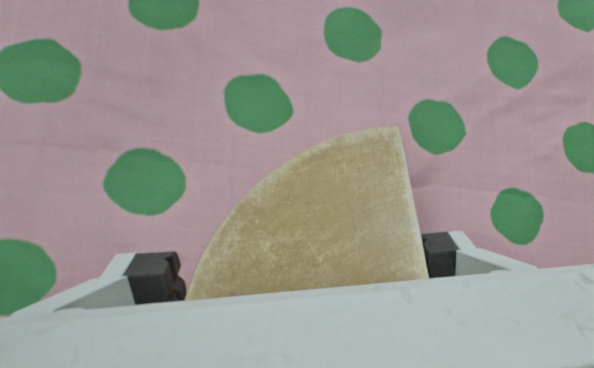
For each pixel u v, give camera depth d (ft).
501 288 0.357
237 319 0.310
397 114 0.603
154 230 0.512
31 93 0.501
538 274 0.379
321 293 0.343
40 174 0.492
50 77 0.509
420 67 0.622
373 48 0.610
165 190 0.520
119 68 0.530
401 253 0.473
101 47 0.529
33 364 0.266
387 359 0.282
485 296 0.346
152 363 0.271
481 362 0.283
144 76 0.535
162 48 0.545
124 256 0.448
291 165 0.469
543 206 0.633
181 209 0.521
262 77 0.568
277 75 0.573
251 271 0.441
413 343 0.296
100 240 0.497
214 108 0.548
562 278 0.373
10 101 0.494
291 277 0.447
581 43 0.692
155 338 0.290
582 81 0.681
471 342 0.299
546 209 0.633
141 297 0.428
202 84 0.550
